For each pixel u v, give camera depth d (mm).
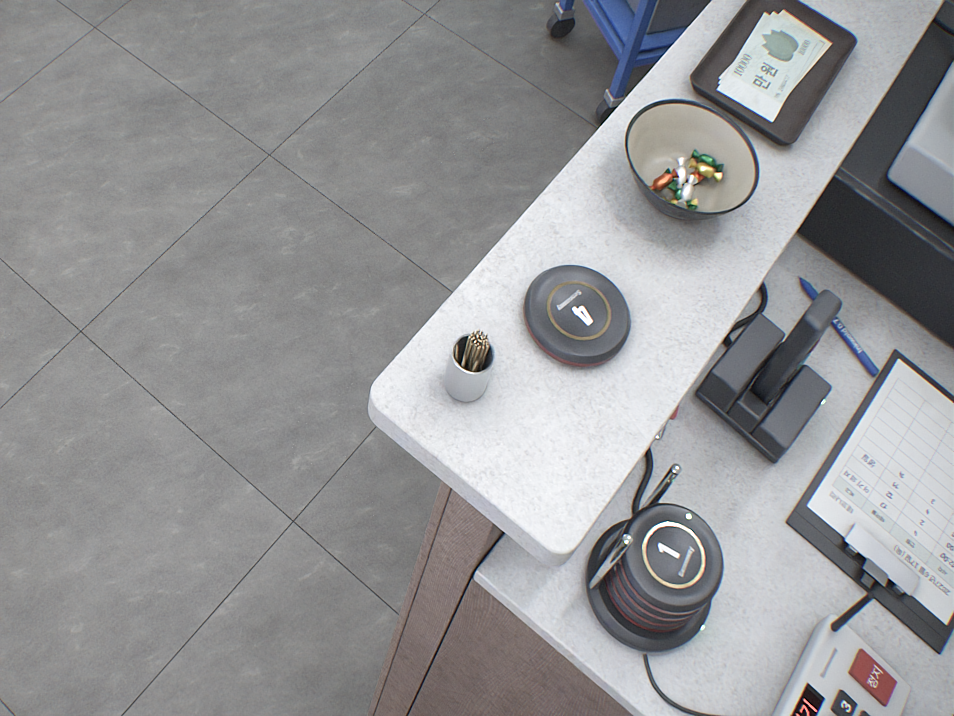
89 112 2492
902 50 1139
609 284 961
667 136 1033
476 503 901
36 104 2503
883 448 1082
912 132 1082
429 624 1211
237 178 2404
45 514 2031
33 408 2134
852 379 1124
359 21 2640
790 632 994
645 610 940
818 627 978
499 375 935
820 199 1152
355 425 2125
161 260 2300
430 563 1090
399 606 1958
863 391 1117
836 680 943
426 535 1050
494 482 889
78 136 2457
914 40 1148
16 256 2302
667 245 1003
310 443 2106
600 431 911
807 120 1061
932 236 1082
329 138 2461
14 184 2392
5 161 2423
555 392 928
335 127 2477
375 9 2661
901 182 1096
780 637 992
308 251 2315
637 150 1019
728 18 1150
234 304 2251
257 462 2086
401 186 2400
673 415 1098
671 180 1016
